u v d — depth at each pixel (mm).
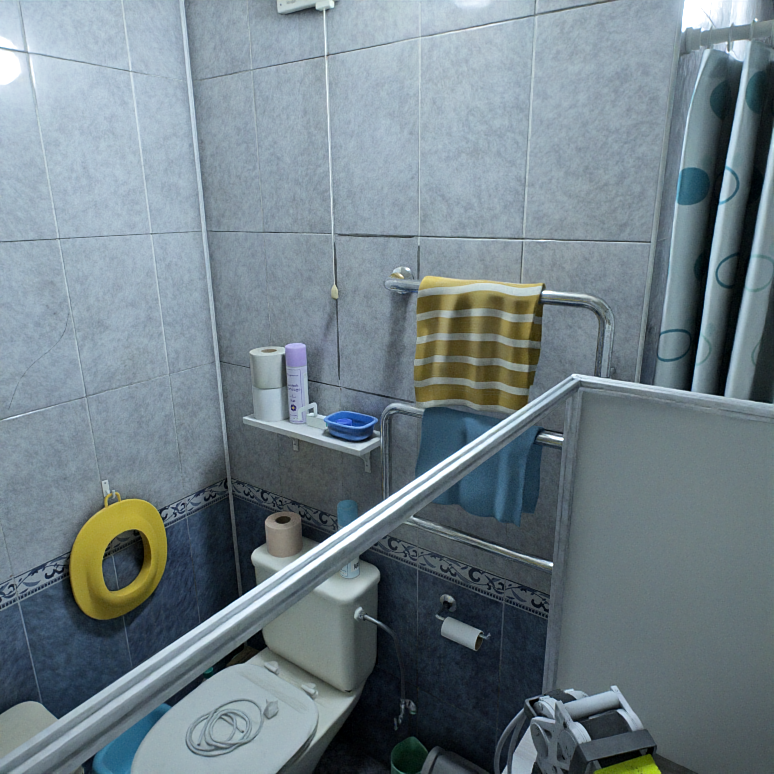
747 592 891
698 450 882
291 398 1601
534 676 1471
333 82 1379
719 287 1032
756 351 1039
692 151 1012
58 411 1498
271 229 1609
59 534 1552
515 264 1233
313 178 1482
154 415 1729
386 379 1508
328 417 1538
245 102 1550
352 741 1977
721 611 921
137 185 1572
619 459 956
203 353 1836
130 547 1734
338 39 1343
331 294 1512
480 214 1251
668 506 929
